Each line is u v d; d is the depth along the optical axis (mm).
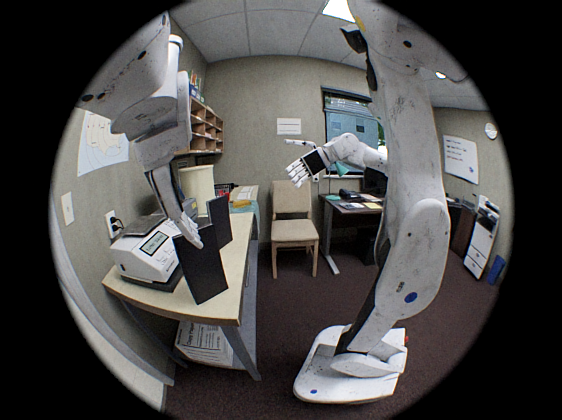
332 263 1906
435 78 717
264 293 1545
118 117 60
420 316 916
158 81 65
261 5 353
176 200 222
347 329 535
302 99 1781
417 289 221
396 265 232
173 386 363
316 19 603
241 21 620
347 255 2107
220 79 1580
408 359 532
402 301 240
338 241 2429
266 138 1912
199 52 1071
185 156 1053
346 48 1138
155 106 93
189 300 390
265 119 1835
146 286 385
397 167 240
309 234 1643
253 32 900
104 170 415
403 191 230
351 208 1527
